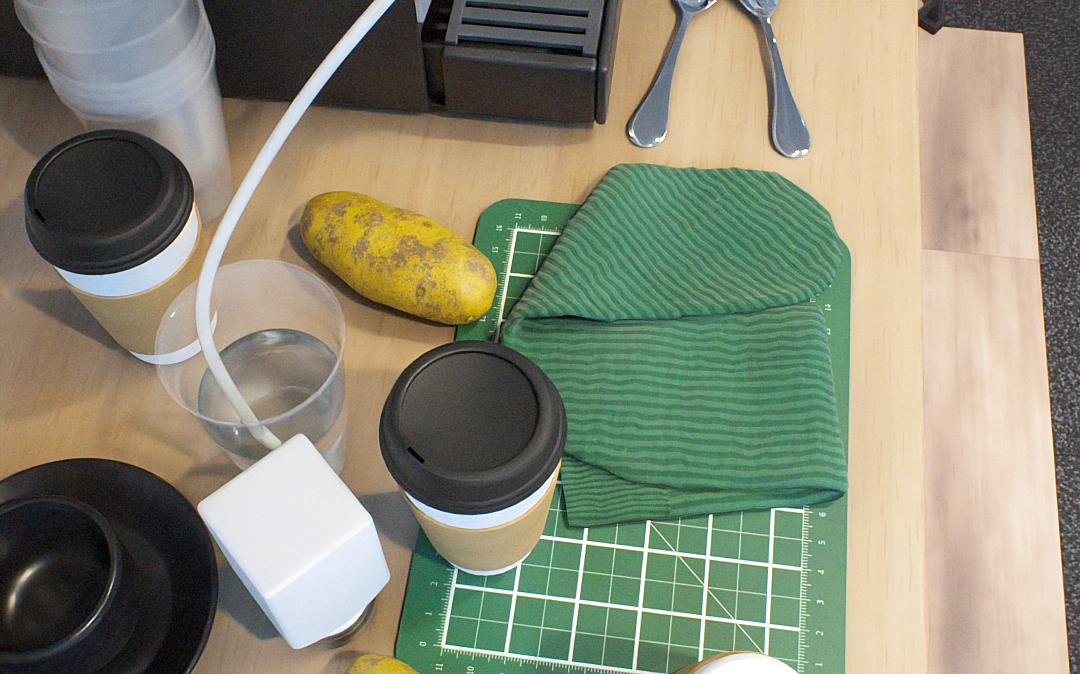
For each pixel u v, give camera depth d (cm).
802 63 66.8
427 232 57.7
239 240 61.9
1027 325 163.7
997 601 145.4
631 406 55.3
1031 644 142.8
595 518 53.4
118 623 48.7
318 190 63.3
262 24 60.7
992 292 166.3
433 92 64.5
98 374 58.3
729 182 62.3
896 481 54.7
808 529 53.4
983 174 176.0
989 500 151.7
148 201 50.1
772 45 66.4
